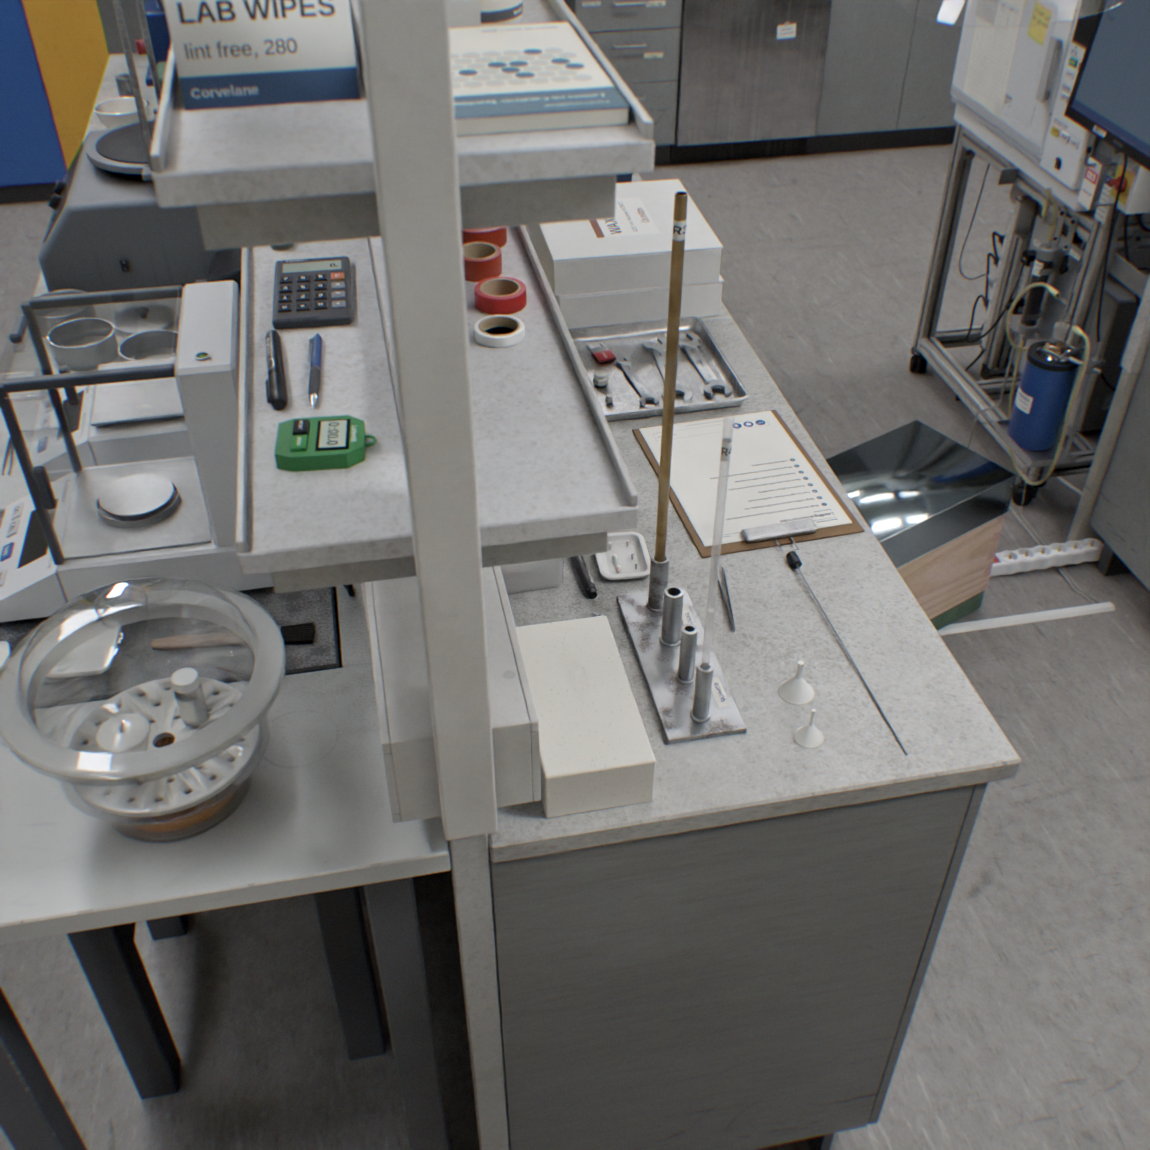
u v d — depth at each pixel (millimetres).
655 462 1749
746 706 1371
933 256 3507
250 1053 2002
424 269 780
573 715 1271
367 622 1343
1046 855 2321
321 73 844
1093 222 2748
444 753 1065
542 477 1021
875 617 1491
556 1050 1493
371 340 1206
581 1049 1503
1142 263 2778
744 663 1426
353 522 971
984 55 3023
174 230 2081
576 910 1319
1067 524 3145
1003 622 2835
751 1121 1721
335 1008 2065
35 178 4677
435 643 982
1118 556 2877
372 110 712
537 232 2128
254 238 809
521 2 1000
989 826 2375
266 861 1202
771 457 1758
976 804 1349
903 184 4943
